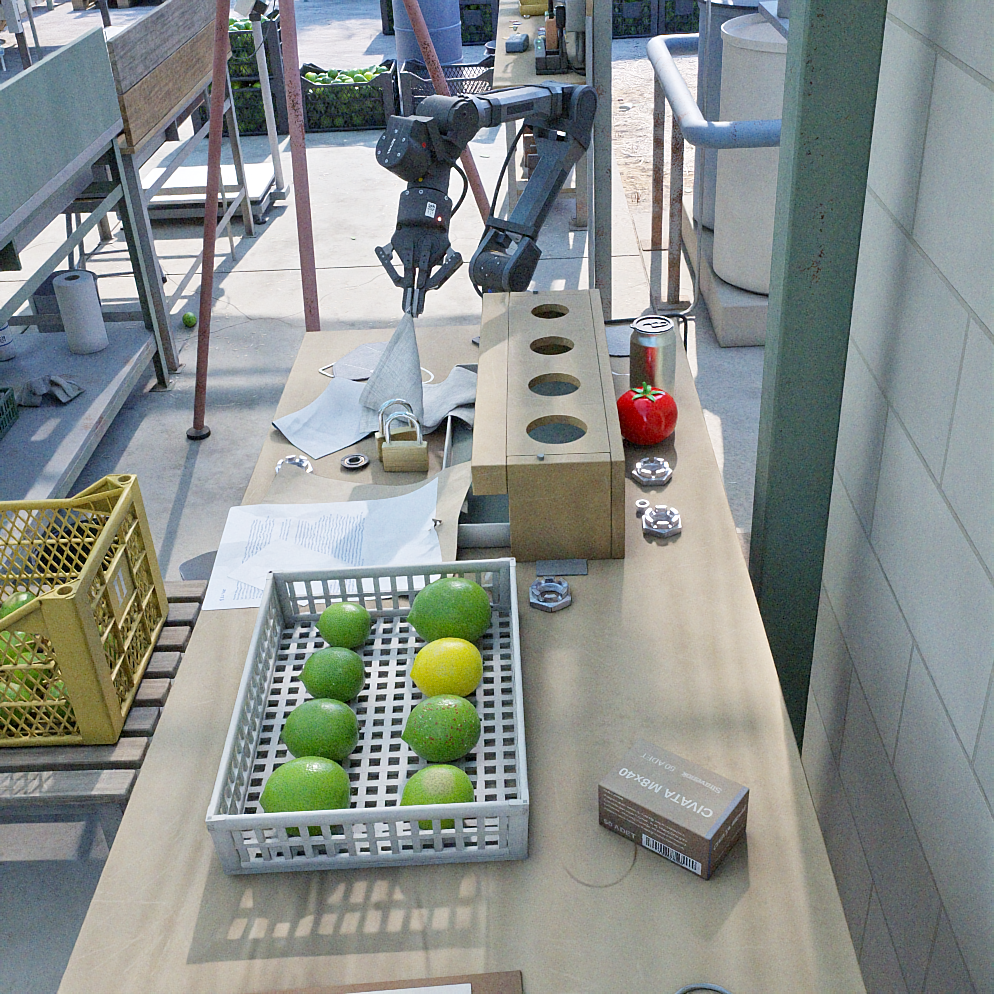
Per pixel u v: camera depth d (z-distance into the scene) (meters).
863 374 1.508
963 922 1.206
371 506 1.520
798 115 1.211
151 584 2.116
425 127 1.613
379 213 5.238
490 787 1.094
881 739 1.484
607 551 1.390
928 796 1.305
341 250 4.853
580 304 1.711
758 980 0.909
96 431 3.208
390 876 1.011
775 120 3.407
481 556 1.414
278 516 1.508
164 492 3.261
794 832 1.031
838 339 1.339
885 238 1.392
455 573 1.289
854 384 1.553
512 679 1.214
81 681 1.828
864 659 1.551
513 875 1.006
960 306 1.153
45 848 2.184
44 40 9.251
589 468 1.331
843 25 1.162
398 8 6.728
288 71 2.410
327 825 0.991
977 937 1.167
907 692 1.368
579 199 4.886
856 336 1.535
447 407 1.661
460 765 1.113
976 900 1.166
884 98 1.377
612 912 0.969
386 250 1.661
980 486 1.117
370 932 0.963
